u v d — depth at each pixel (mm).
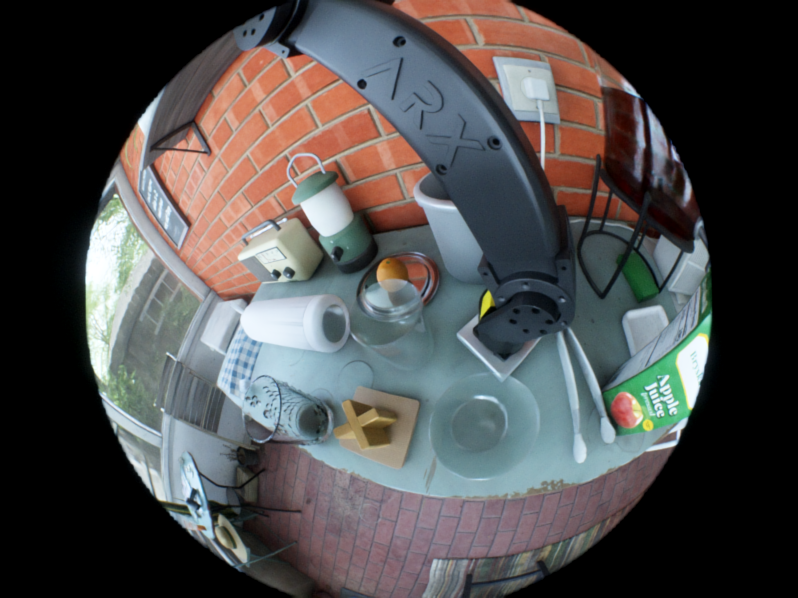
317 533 515
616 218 234
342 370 268
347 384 252
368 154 300
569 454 104
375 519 585
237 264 674
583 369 144
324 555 371
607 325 160
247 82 128
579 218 277
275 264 395
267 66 112
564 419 132
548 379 168
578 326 182
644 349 78
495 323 134
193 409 642
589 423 112
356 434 152
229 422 941
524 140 58
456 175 77
